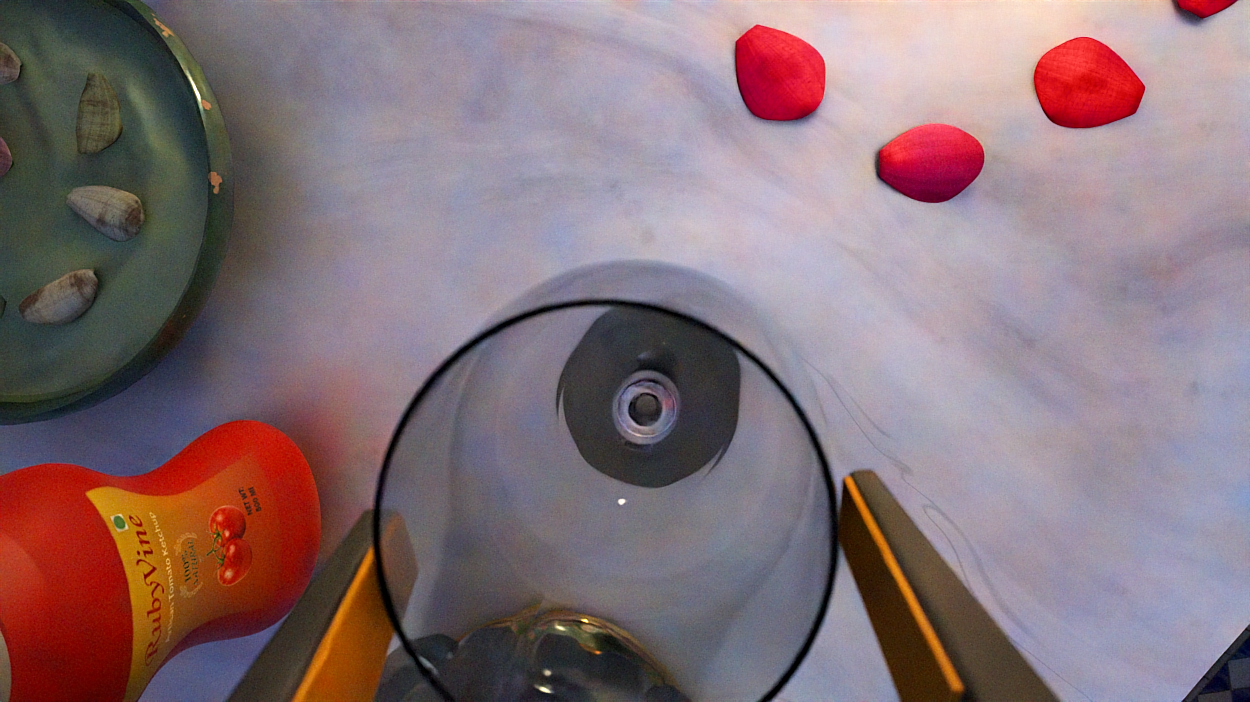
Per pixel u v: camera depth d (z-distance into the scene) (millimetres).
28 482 187
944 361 299
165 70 283
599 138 306
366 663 84
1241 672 992
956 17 298
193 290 271
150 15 271
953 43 298
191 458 253
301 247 313
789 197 302
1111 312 296
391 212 311
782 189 302
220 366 315
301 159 313
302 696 70
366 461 312
